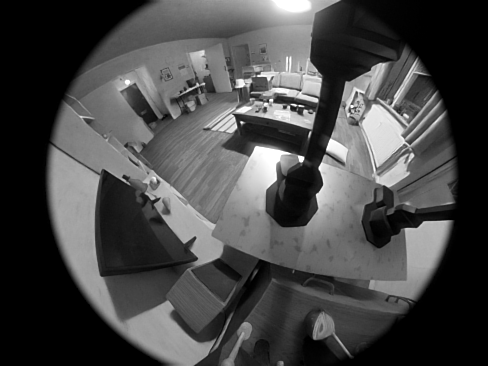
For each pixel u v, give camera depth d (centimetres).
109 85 76.8
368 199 32.5
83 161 28.5
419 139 27.3
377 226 22.8
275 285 18.9
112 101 99.6
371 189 34.4
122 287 12.6
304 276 37.0
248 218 36.9
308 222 32.6
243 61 366.0
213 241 51.6
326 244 28.0
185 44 158.8
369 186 35.4
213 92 415.7
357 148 132.8
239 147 153.6
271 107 131.9
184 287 19.4
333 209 34.0
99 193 19.0
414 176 41.6
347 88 228.4
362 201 32.8
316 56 8.1
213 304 16.9
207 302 17.2
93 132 30.7
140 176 85.8
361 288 31.4
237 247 31.8
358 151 129.1
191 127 218.3
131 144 117.4
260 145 151.1
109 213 18.6
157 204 67.2
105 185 25.1
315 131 17.6
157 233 36.1
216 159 146.3
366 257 21.2
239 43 250.5
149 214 44.7
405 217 14.1
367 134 126.7
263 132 145.4
